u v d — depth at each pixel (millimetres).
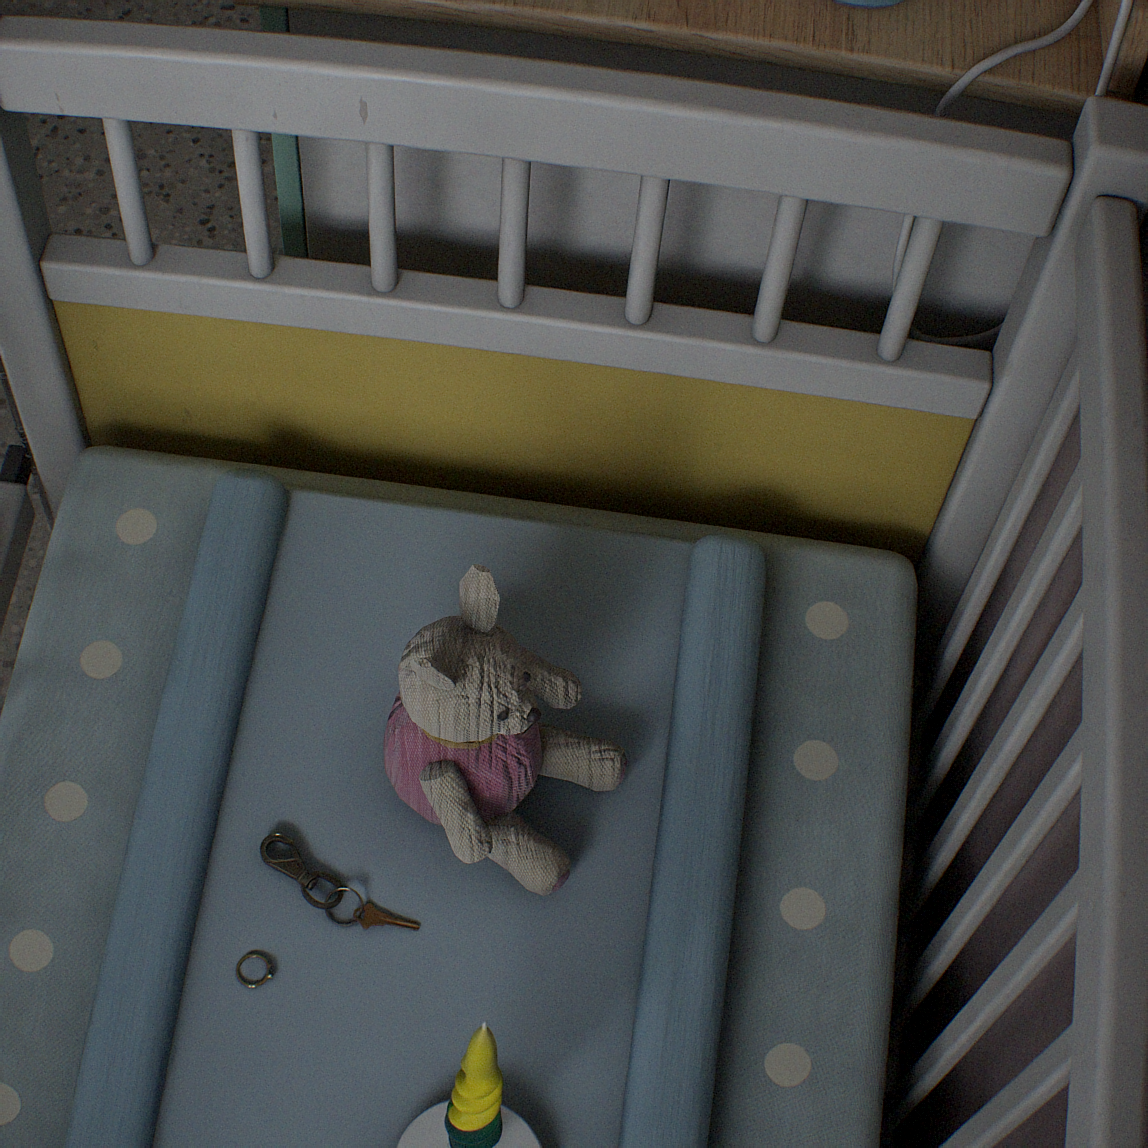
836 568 1266
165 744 1142
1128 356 915
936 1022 1290
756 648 1199
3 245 1135
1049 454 1067
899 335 1128
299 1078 1069
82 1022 1095
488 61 988
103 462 1281
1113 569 858
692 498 1315
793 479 1277
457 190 1181
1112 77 1012
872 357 1152
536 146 1017
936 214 1019
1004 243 1151
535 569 1235
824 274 1205
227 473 1238
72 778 1170
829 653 1235
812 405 1201
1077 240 995
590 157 1019
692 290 1238
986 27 1043
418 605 1219
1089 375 938
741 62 1049
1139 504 874
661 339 1155
